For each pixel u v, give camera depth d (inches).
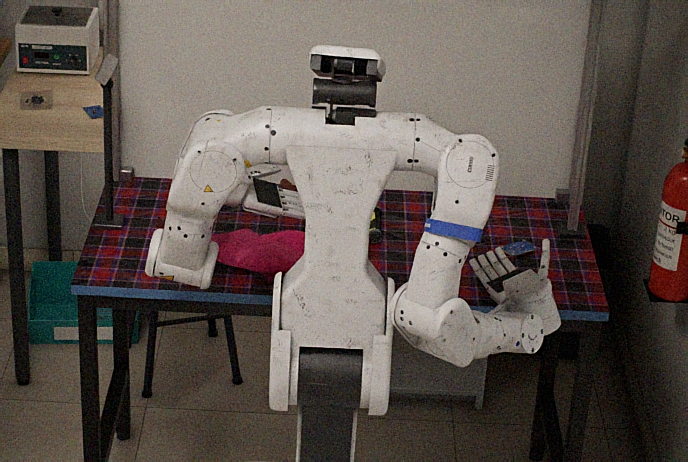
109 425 141.07
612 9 166.88
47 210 175.09
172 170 141.75
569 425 130.39
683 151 131.93
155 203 137.57
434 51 135.91
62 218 179.67
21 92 155.05
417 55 136.12
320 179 106.49
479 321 110.84
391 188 142.11
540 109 138.20
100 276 125.66
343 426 114.88
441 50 135.85
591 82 129.42
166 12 134.78
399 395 162.55
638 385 161.22
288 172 141.59
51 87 156.50
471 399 162.64
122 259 128.33
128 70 137.34
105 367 165.07
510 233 135.62
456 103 138.12
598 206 177.81
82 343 127.21
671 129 152.55
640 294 163.73
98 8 167.82
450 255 105.66
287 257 126.35
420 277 106.65
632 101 171.76
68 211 179.24
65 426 155.13
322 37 135.55
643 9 166.80
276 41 135.81
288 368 110.55
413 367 158.23
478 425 158.75
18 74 159.17
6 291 178.08
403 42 135.59
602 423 159.95
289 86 137.73
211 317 159.89
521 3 133.69
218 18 134.94
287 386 110.83
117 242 130.88
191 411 158.63
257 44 135.97
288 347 110.27
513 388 165.13
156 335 171.28
